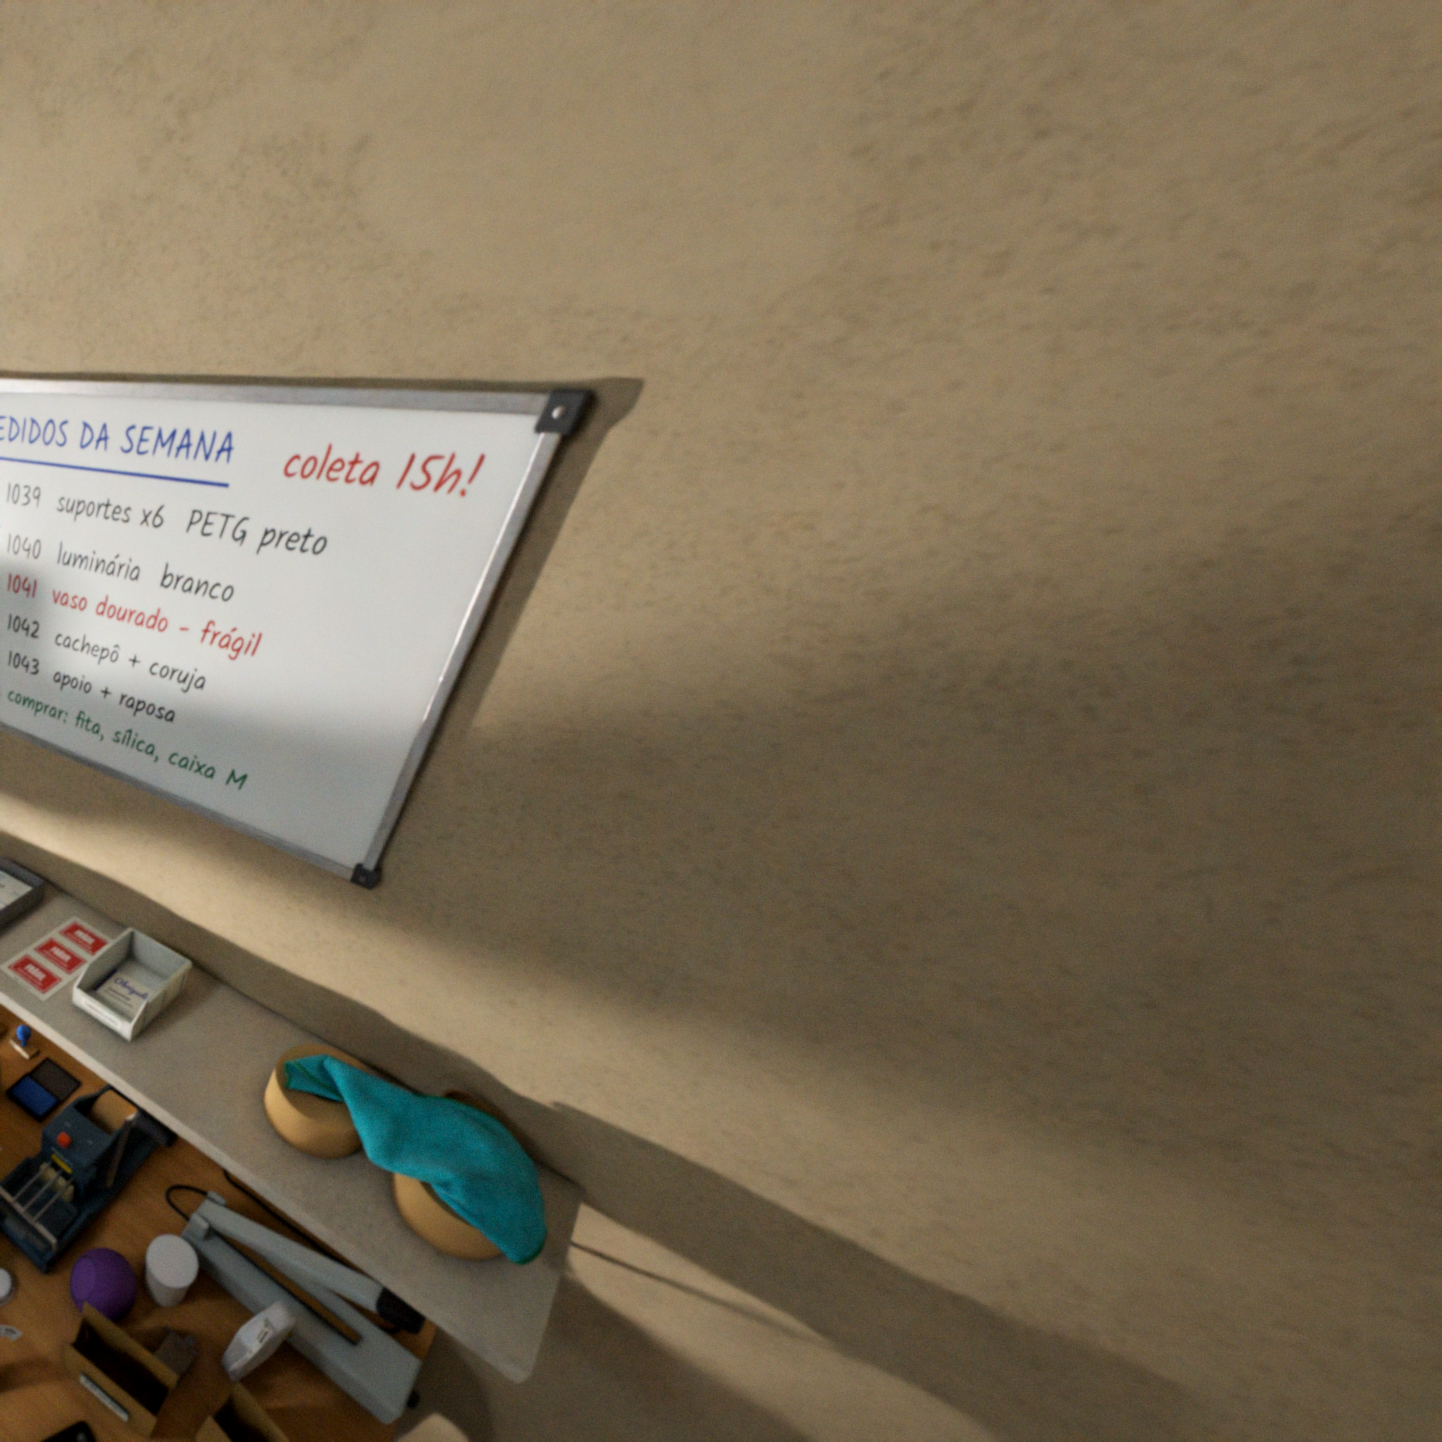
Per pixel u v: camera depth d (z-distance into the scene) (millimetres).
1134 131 304
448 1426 1078
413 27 435
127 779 894
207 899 911
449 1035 753
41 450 758
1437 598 305
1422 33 261
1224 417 319
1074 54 305
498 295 464
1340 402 300
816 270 375
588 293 436
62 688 904
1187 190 302
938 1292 553
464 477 514
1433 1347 399
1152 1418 498
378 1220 696
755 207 379
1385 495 303
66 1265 1026
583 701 534
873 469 392
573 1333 825
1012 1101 472
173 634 750
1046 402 347
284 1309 856
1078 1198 472
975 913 444
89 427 706
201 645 733
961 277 347
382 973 776
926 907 458
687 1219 666
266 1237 925
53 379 717
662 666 493
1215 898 380
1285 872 361
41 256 666
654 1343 754
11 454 788
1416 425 292
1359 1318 413
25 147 630
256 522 634
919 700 419
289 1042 878
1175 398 324
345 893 761
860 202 357
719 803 506
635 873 563
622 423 451
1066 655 377
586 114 404
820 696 447
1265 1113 402
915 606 404
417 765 632
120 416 677
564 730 551
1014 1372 542
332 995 840
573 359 453
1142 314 321
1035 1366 531
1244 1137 411
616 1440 856
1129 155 307
